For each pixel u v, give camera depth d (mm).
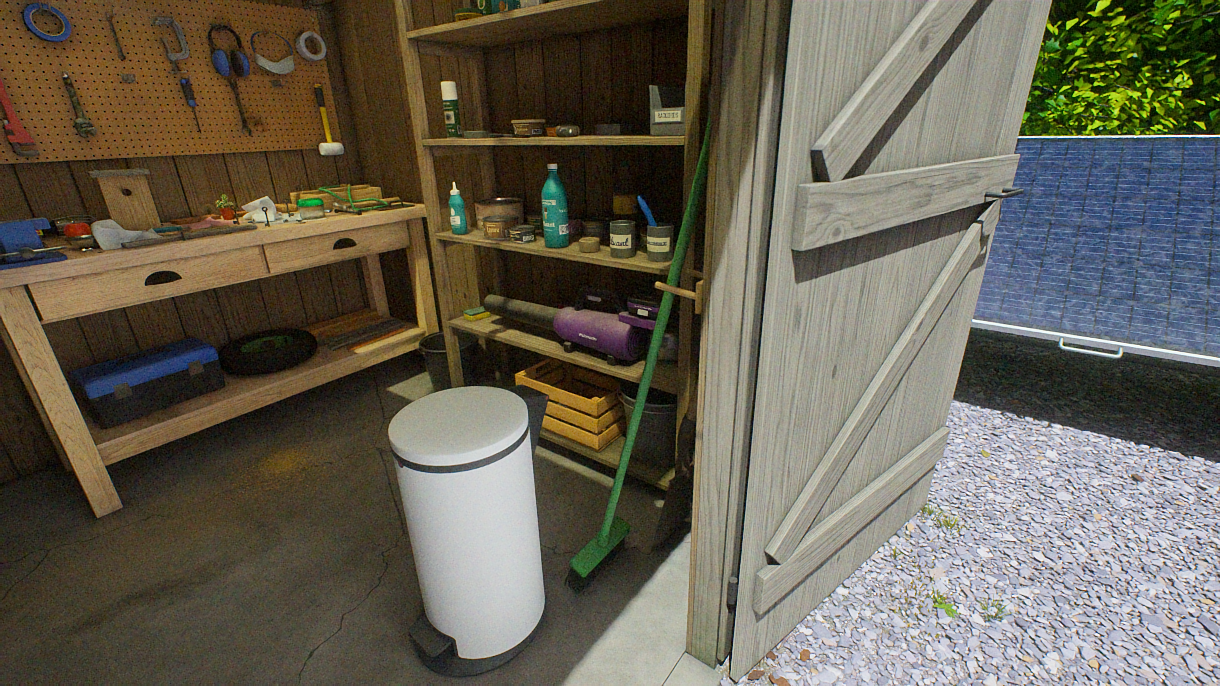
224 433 2292
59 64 1874
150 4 2027
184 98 2165
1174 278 1902
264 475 2003
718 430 1022
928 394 1451
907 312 1206
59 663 1305
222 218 2288
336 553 1623
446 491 1088
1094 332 1896
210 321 2421
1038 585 1451
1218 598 1396
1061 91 4690
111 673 1278
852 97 830
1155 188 2126
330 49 2585
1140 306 1890
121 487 1956
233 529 1733
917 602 1414
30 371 1598
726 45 791
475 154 2267
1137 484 1846
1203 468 1899
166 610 1443
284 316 2672
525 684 1227
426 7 2171
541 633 1349
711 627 1208
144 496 1904
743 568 1088
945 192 1097
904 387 1326
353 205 2440
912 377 1341
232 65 2256
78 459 1728
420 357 3003
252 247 2009
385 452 2125
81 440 1724
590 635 1340
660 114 1387
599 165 1902
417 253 2566
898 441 1410
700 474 1088
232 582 1528
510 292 2411
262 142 2416
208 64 2204
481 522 1133
